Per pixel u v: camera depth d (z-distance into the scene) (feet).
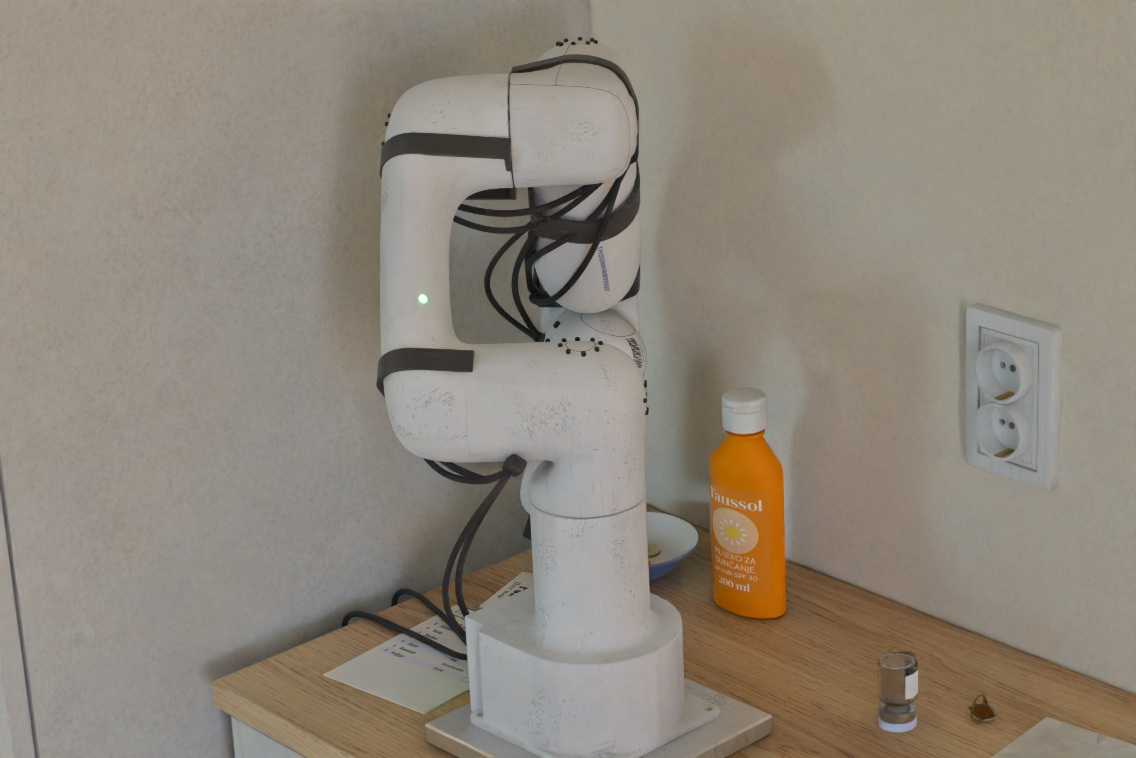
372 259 7.028
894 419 6.909
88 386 6.530
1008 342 6.499
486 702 6.401
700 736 6.343
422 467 7.318
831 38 6.707
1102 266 6.273
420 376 6.054
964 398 6.710
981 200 6.491
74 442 6.542
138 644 6.818
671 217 7.322
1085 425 6.444
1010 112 6.350
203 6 6.490
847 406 7.022
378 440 7.190
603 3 7.287
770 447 6.904
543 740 6.284
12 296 6.327
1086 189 6.246
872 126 6.686
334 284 6.963
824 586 7.167
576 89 6.260
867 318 6.881
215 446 6.831
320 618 7.203
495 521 7.550
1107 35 6.080
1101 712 6.464
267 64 6.657
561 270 6.689
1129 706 6.485
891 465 6.963
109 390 6.574
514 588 7.235
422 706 6.642
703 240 7.254
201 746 7.034
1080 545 6.560
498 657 6.316
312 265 6.901
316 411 7.024
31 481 6.485
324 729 6.566
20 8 6.158
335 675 6.815
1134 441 6.346
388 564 7.320
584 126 6.235
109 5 6.314
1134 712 6.456
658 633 6.293
